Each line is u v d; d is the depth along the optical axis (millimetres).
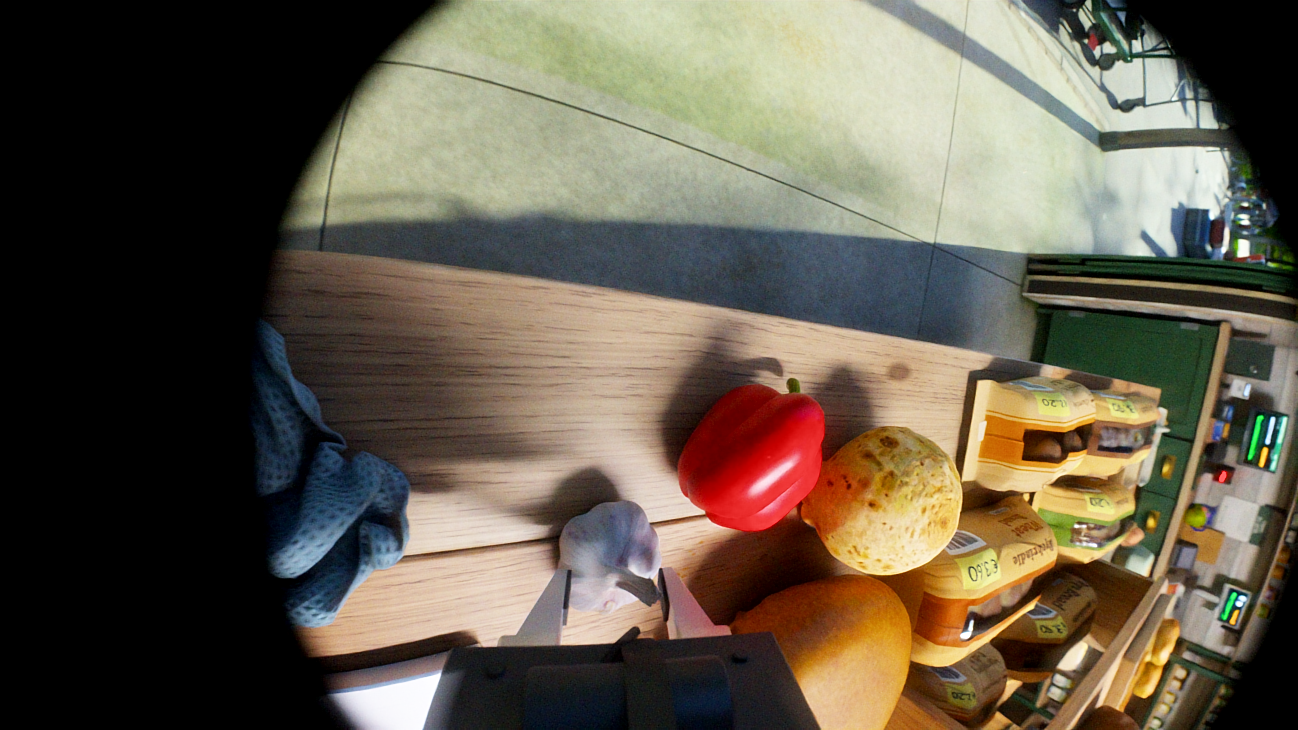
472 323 202
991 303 2091
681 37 978
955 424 494
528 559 241
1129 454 660
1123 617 825
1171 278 1817
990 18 1669
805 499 344
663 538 294
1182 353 1888
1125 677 568
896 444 318
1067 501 679
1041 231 2278
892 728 467
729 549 331
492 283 203
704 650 163
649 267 1068
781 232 1278
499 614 237
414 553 205
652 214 1043
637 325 252
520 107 823
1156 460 1966
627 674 126
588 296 232
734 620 332
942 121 1607
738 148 1138
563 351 231
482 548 227
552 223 916
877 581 367
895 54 1394
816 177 1311
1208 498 2212
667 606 210
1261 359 1746
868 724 324
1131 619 633
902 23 1383
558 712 112
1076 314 2240
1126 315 2244
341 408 175
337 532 158
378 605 197
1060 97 2161
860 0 1259
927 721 435
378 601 197
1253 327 1718
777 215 1257
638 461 271
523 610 245
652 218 1045
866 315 1573
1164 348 1946
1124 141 2490
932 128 1581
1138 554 899
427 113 727
